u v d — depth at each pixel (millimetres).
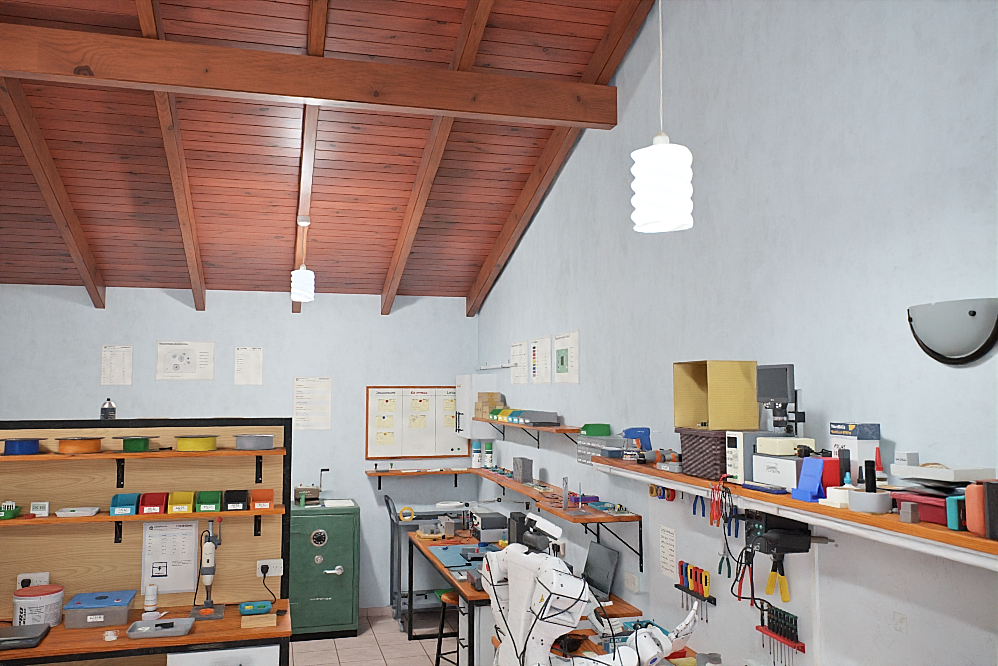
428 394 7069
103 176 5105
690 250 3561
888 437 2407
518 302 6047
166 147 4608
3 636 3317
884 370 2427
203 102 4527
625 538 4159
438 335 7137
